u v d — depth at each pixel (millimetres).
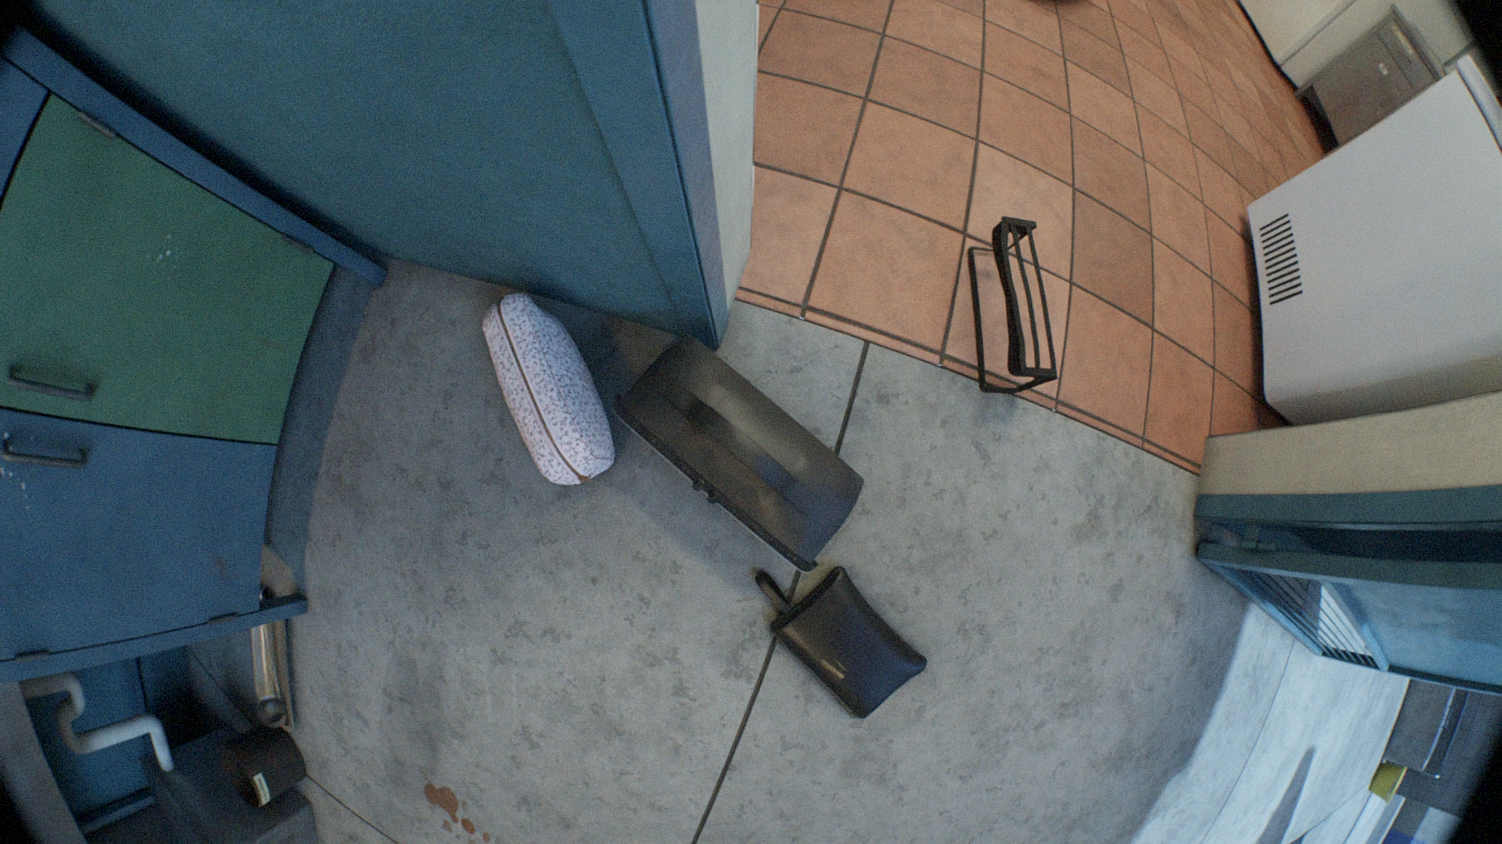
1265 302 583
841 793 559
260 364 435
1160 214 661
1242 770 511
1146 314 637
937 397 623
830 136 671
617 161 239
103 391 180
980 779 555
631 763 567
